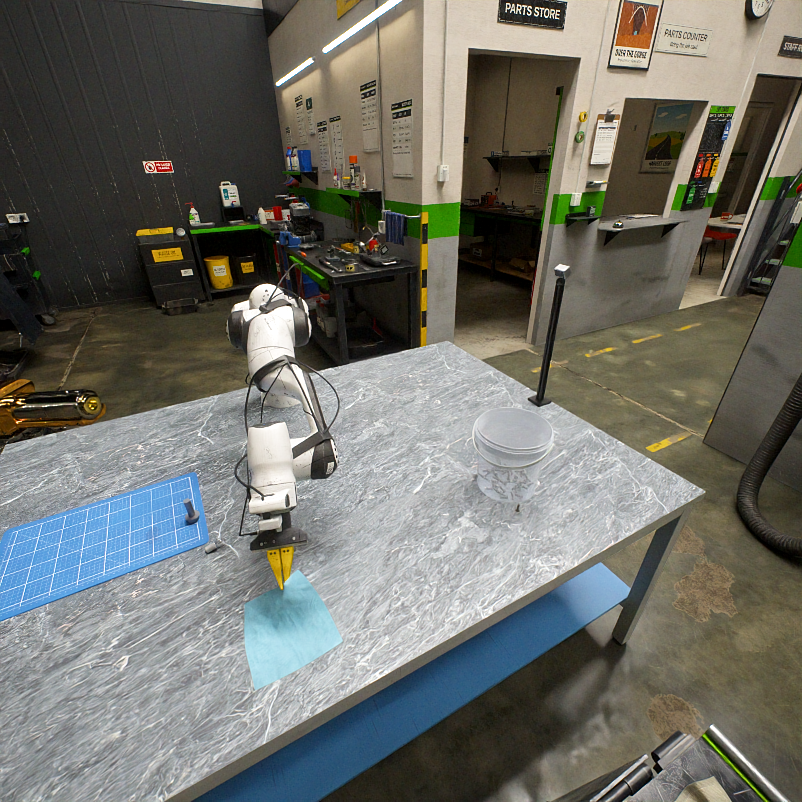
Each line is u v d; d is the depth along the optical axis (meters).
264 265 5.834
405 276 3.132
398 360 1.849
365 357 3.198
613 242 3.603
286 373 0.939
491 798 1.115
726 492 2.087
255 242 5.559
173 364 3.612
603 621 1.529
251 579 0.895
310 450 0.882
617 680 1.357
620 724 1.252
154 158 4.777
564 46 2.622
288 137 4.951
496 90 5.691
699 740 0.729
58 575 0.913
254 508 0.730
